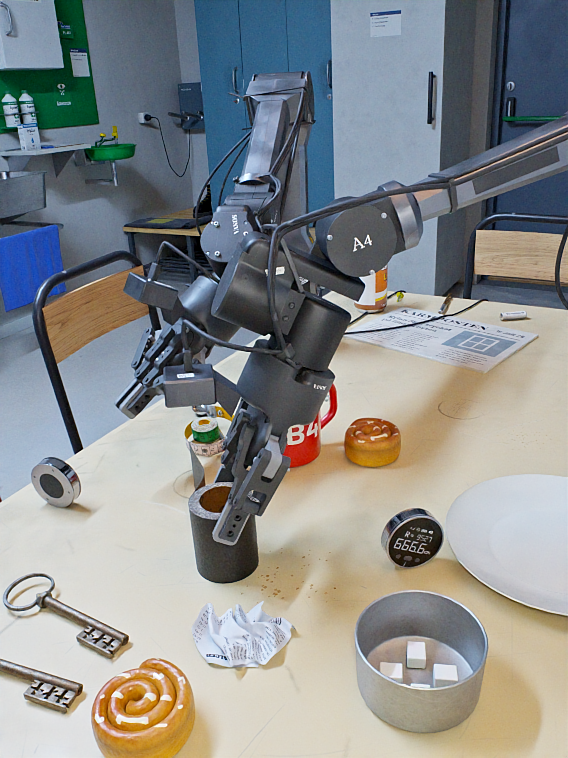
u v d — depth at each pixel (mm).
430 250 3468
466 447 790
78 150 3714
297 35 3465
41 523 685
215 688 483
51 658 516
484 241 1720
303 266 507
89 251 3979
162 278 4499
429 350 1071
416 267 3542
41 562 626
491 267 1739
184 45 4356
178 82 4445
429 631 509
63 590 589
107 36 3817
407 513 581
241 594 575
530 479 687
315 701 469
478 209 3848
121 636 523
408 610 505
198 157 4642
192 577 598
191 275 4082
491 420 850
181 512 694
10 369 3079
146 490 736
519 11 3513
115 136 3700
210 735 447
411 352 1067
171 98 4409
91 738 448
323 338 524
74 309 1340
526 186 3847
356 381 983
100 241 4047
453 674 467
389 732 443
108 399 2718
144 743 411
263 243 497
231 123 3856
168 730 419
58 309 1287
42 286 1250
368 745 434
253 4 3513
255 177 774
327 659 504
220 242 679
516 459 759
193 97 4372
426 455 778
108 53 3847
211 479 751
